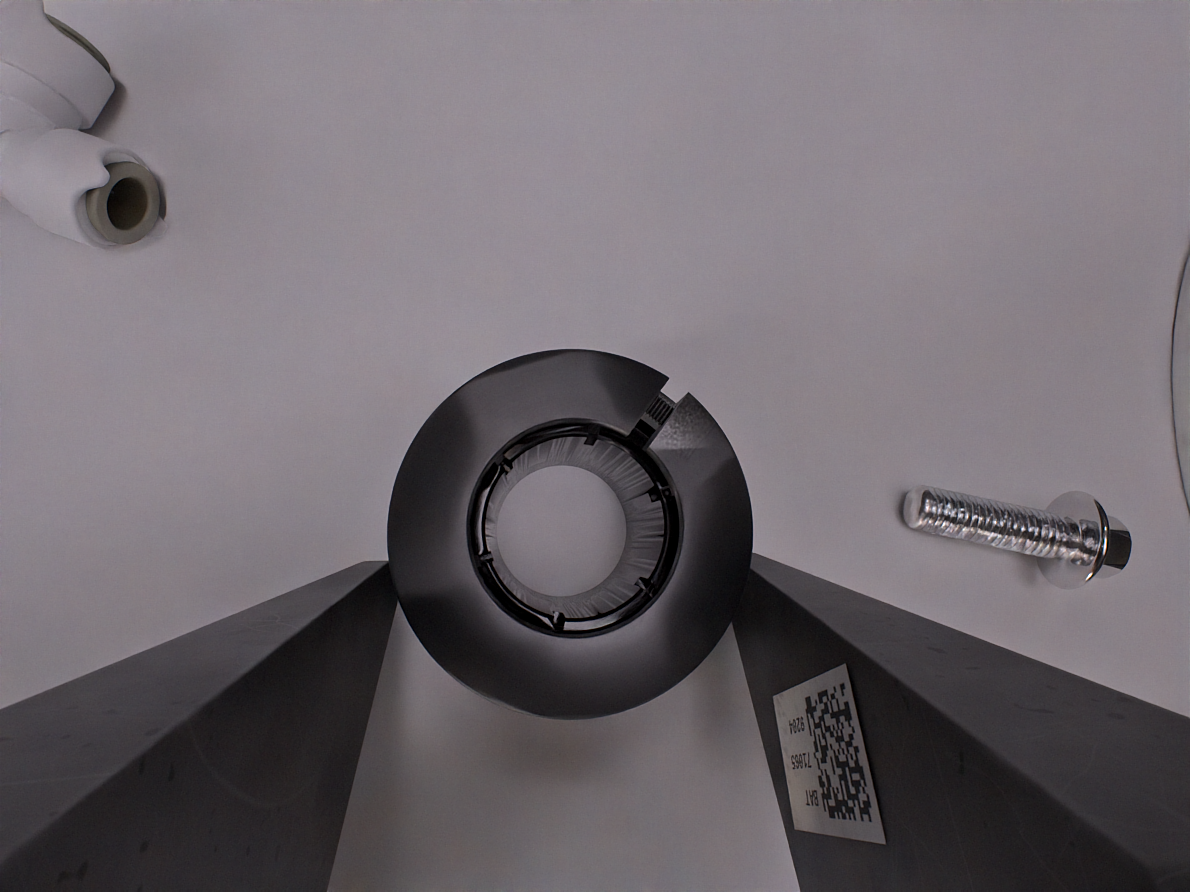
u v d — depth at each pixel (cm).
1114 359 17.9
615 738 14.0
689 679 14.5
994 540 15.1
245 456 14.0
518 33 17.2
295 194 15.4
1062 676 6.1
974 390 17.0
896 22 19.2
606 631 10.1
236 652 6.9
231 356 14.4
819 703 7.9
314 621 8.1
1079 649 16.0
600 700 9.9
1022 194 18.6
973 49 19.4
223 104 15.6
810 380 16.4
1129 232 18.9
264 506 13.9
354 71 16.2
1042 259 18.2
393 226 15.6
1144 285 18.6
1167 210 19.3
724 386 16.0
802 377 16.4
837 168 17.8
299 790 7.6
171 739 5.1
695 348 16.1
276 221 15.2
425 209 15.8
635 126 17.1
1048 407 17.3
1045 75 19.7
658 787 13.9
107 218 13.1
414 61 16.5
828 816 7.6
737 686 14.6
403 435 14.6
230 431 14.1
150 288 14.4
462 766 13.5
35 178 12.3
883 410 16.5
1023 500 16.6
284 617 8.2
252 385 14.4
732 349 16.2
